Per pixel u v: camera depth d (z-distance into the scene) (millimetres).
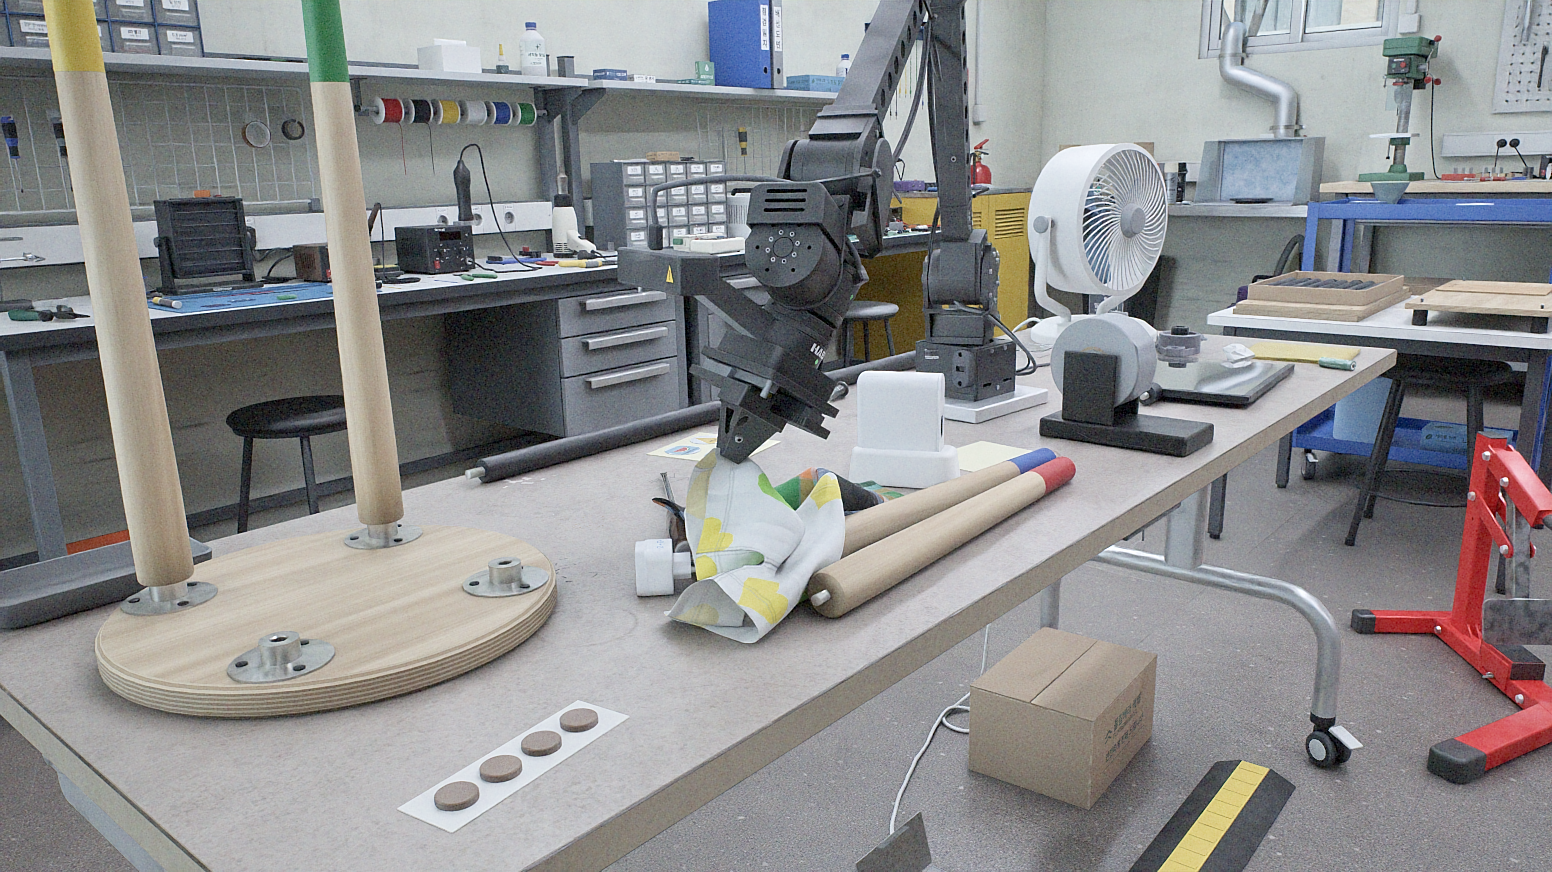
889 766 1928
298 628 714
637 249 789
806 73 4577
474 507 1038
